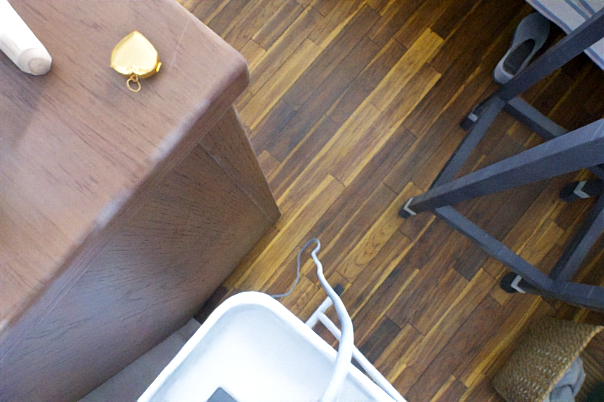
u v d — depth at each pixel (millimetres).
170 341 821
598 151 353
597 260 1029
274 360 152
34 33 157
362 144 1041
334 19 1063
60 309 211
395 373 1003
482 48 1062
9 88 155
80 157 154
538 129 851
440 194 718
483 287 1020
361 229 1026
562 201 1037
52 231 152
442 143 1043
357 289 1016
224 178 299
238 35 1057
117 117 155
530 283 844
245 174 332
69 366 309
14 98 155
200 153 221
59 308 208
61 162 154
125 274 263
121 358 489
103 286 243
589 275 1024
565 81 1058
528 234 1030
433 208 814
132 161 154
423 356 1006
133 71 151
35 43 144
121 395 553
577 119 1051
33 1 158
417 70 1056
